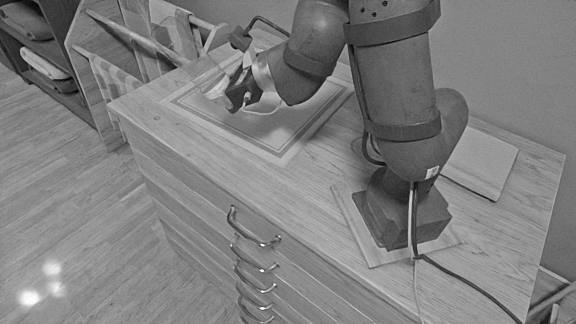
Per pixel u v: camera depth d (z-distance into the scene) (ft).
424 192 1.859
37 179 5.735
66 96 6.797
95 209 5.381
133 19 4.681
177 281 4.648
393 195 1.930
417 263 1.994
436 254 2.041
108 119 5.883
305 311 2.865
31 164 5.955
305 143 2.651
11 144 6.262
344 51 3.498
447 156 1.370
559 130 2.697
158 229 5.190
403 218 1.876
